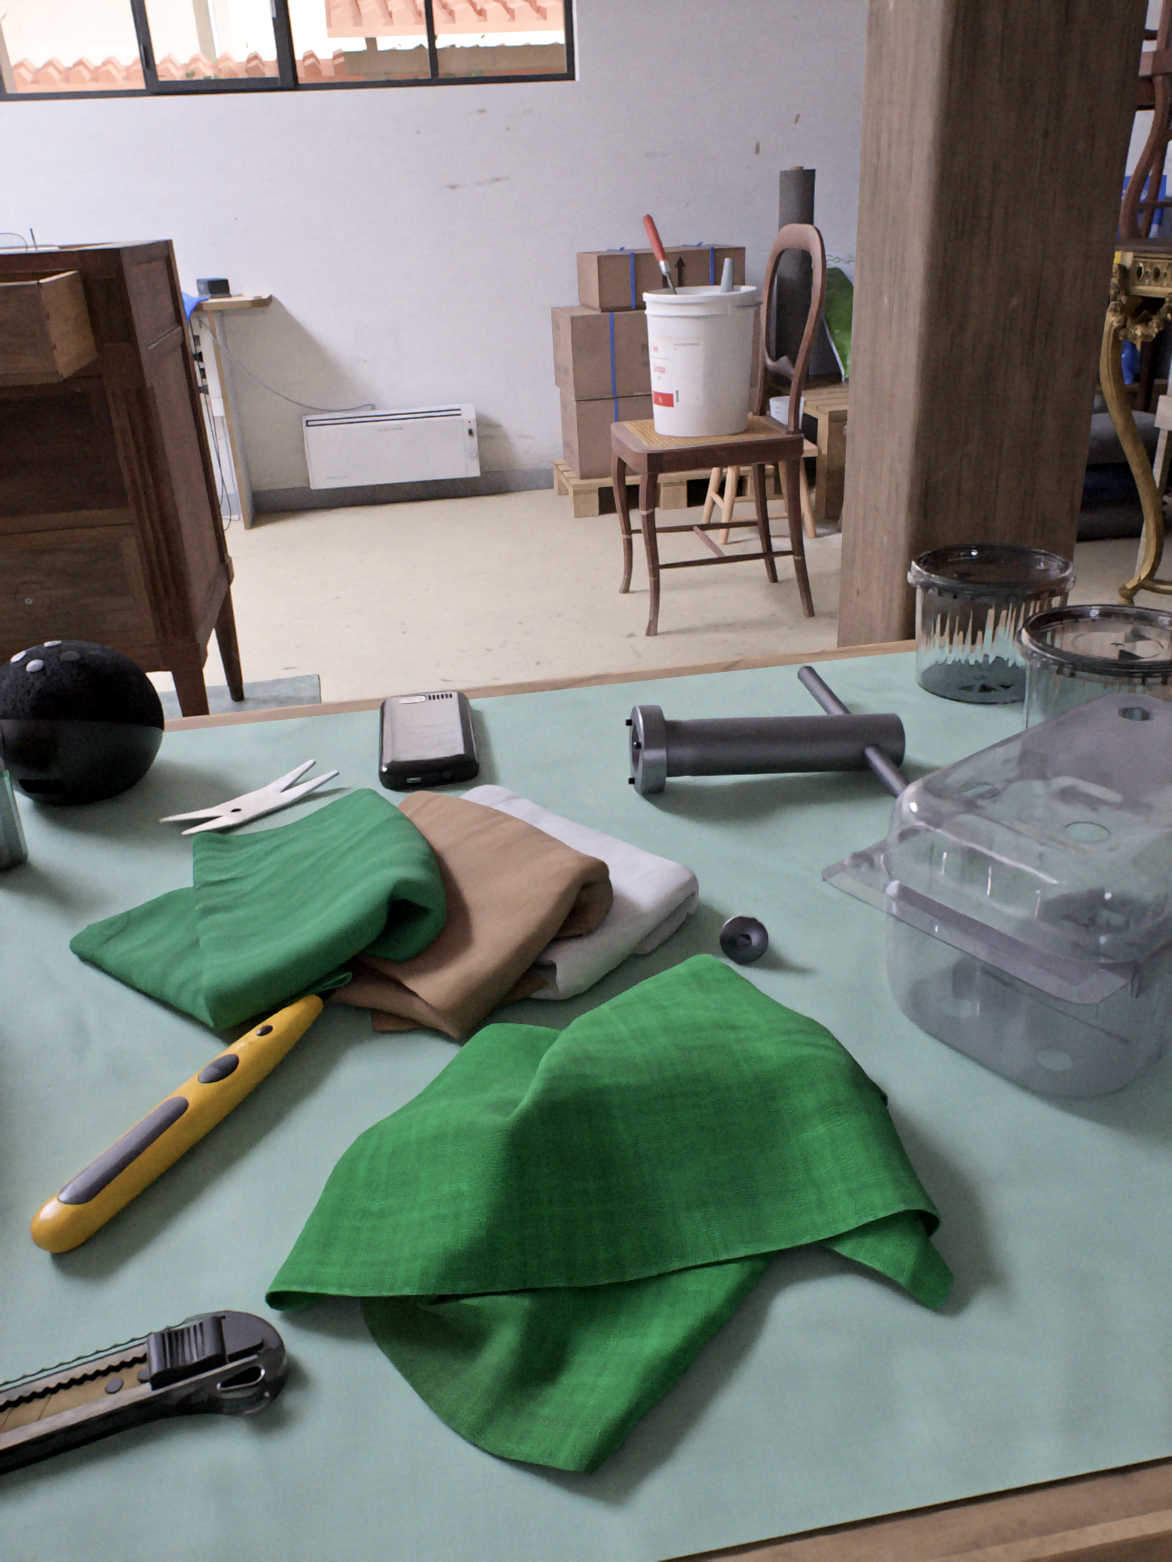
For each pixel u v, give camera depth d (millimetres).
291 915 535
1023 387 859
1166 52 2918
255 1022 496
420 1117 400
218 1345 342
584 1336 349
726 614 3169
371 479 4434
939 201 798
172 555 1927
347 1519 306
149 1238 394
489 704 798
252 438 4406
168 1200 408
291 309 4248
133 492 1874
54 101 3882
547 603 3331
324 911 518
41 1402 335
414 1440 325
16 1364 353
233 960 500
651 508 2893
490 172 4171
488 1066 443
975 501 889
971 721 736
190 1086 436
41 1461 325
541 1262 360
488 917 512
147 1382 338
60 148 3938
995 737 713
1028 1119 424
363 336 4323
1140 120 4105
